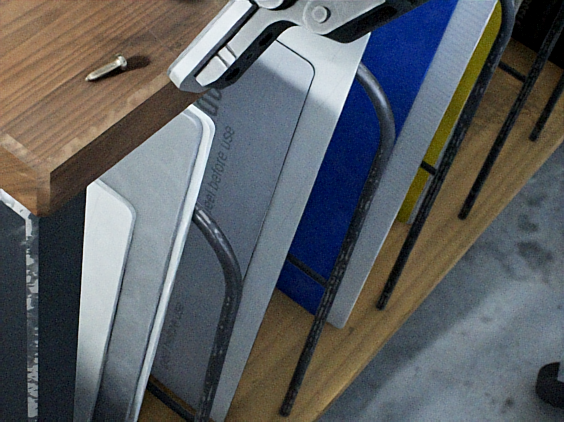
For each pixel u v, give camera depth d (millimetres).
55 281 431
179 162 694
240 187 976
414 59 1030
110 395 901
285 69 871
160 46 400
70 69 386
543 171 1666
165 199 722
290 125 900
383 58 1051
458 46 999
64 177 373
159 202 727
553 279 1546
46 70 384
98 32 399
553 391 1397
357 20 345
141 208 743
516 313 1501
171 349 1178
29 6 401
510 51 1648
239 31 360
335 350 1289
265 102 903
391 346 1436
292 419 1227
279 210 966
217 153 971
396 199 1142
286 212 962
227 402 1175
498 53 994
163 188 717
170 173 705
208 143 677
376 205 1164
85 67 388
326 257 1245
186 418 929
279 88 885
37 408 499
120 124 383
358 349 1295
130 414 909
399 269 1264
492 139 1534
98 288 817
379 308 1330
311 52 850
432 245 1405
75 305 462
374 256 1206
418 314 1473
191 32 407
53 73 384
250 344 1096
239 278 753
